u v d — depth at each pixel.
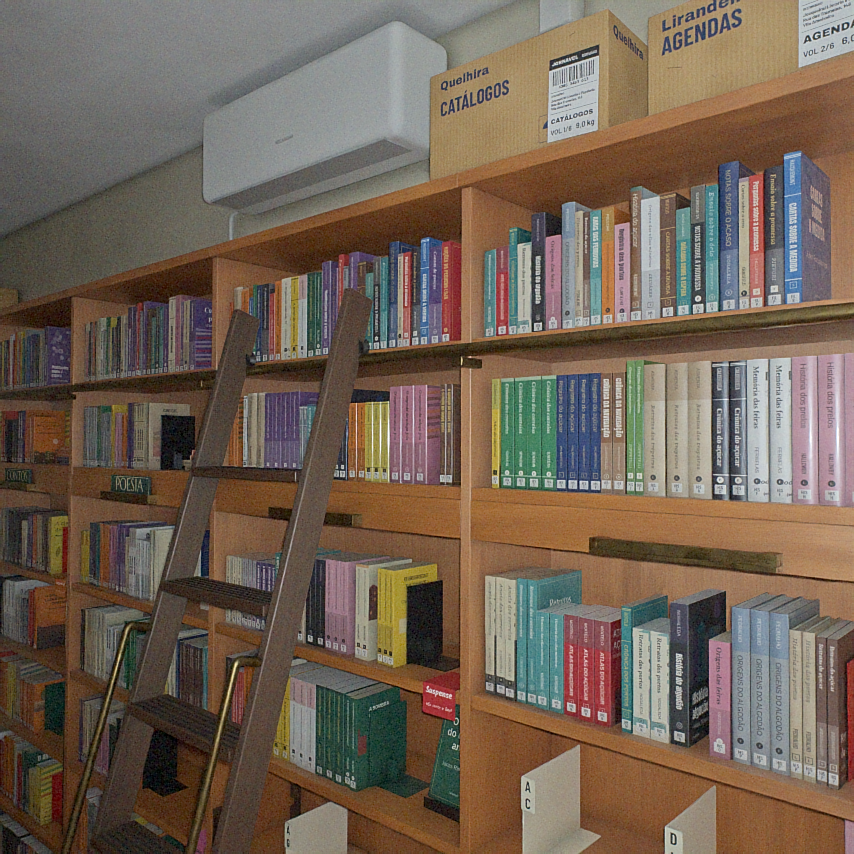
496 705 1.449
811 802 1.084
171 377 2.104
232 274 2.131
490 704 1.459
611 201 1.606
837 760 1.088
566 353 1.532
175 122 2.523
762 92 1.134
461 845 1.492
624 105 1.379
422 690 1.573
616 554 1.255
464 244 1.520
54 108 2.420
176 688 2.248
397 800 1.698
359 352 1.609
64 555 2.865
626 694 1.303
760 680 1.162
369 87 1.857
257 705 1.410
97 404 2.736
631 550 1.237
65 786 2.644
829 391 1.110
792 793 1.101
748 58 1.171
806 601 1.252
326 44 2.025
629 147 1.313
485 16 1.881
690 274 1.250
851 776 1.117
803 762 1.121
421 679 1.588
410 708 1.979
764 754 1.157
